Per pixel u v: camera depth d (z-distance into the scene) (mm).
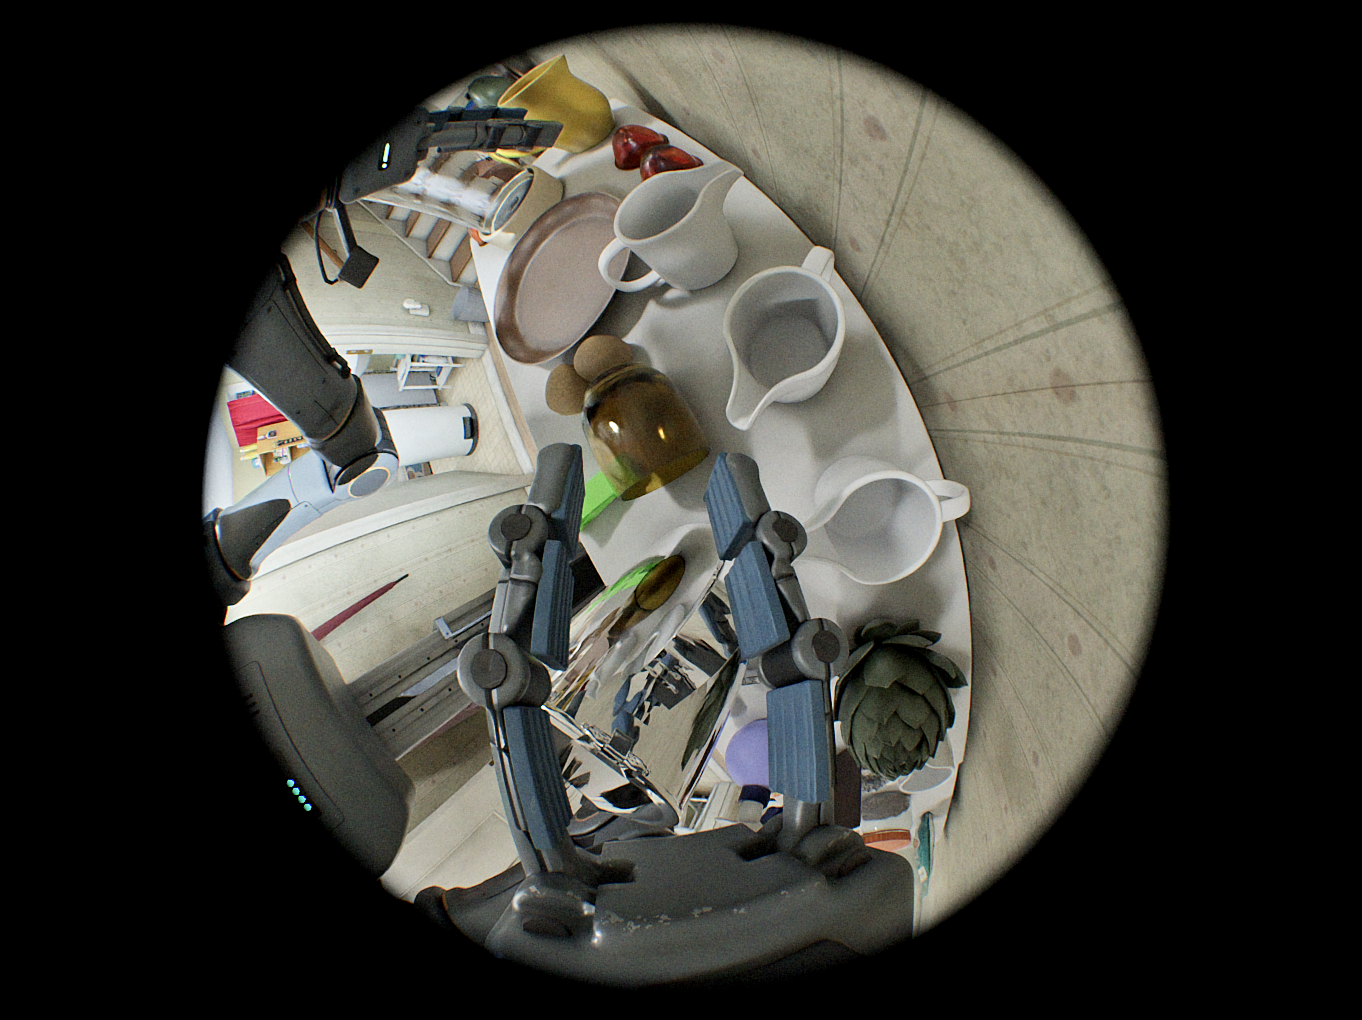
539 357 264
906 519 165
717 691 121
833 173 85
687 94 86
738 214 172
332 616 420
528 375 295
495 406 1449
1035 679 83
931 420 184
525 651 52
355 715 133
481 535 1036
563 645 59
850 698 169
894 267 112
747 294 132
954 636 190
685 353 226
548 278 248
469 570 935
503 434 1469
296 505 124
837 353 120
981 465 131
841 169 77
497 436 1495
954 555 180
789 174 122
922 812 258
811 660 55
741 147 131
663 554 196
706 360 222
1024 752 73
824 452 207
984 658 179
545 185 183
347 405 128
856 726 151
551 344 266
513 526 61
